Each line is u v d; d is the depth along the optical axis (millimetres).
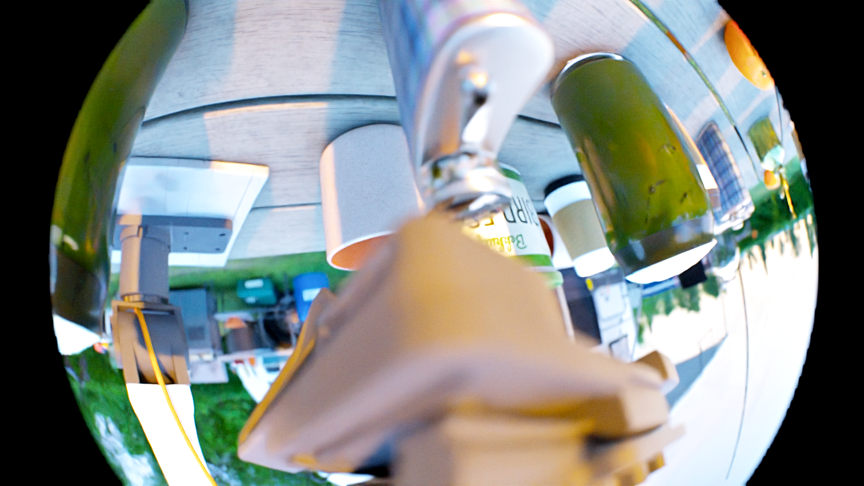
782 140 224
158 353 165
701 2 66
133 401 123
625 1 104
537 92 198
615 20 123
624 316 5692
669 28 115
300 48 126
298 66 138
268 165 217
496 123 67
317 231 364
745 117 200
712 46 110
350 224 184
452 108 60
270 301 3268
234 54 110
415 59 56
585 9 118
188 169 169
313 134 200
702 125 240
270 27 104
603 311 5451
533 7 122
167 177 164
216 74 117
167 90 105
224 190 211
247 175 204
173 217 213
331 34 123
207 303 2682
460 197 70
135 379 133
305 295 3126
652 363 69
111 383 2577
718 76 146
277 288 3439
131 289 170
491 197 73
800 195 2556
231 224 258
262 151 199
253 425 84
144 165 141
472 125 57
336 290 4310
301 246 398
